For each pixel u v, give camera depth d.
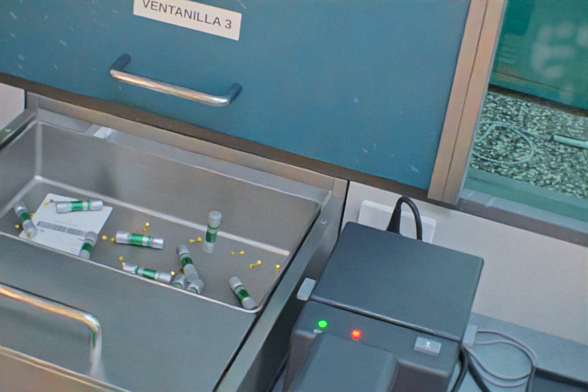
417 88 1.157
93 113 1.316
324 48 1.168
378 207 1.247
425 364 0.983
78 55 1.266
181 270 1.246
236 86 1.213
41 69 1.291
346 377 0.850
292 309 1.137
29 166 1.342
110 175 1.334
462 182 1.194
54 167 1.354
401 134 1.188
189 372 0.998
